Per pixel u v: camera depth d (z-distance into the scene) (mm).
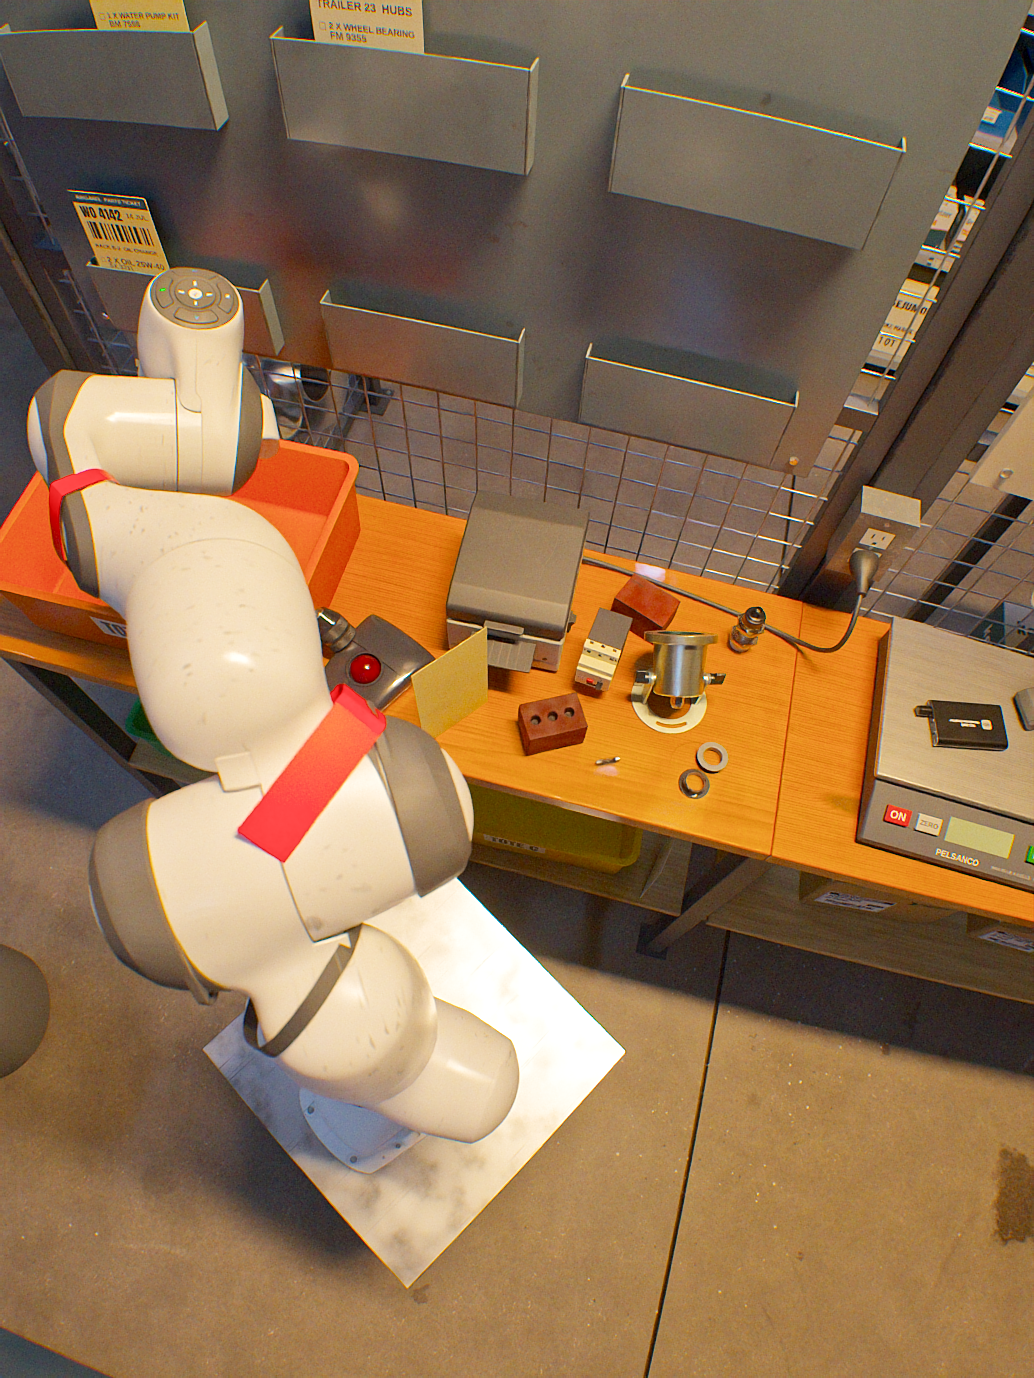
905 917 1397
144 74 668
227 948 417
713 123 610
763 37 561
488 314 870
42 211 971
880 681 1047
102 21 633
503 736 1016
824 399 855
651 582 1123
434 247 809
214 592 420
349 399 2299
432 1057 654
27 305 1006
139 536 466
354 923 450
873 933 1411
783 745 1031
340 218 802
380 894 438
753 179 643
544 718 975
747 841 973
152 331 603
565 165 698
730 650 1088
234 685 399
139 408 598
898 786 964
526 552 982
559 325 860
